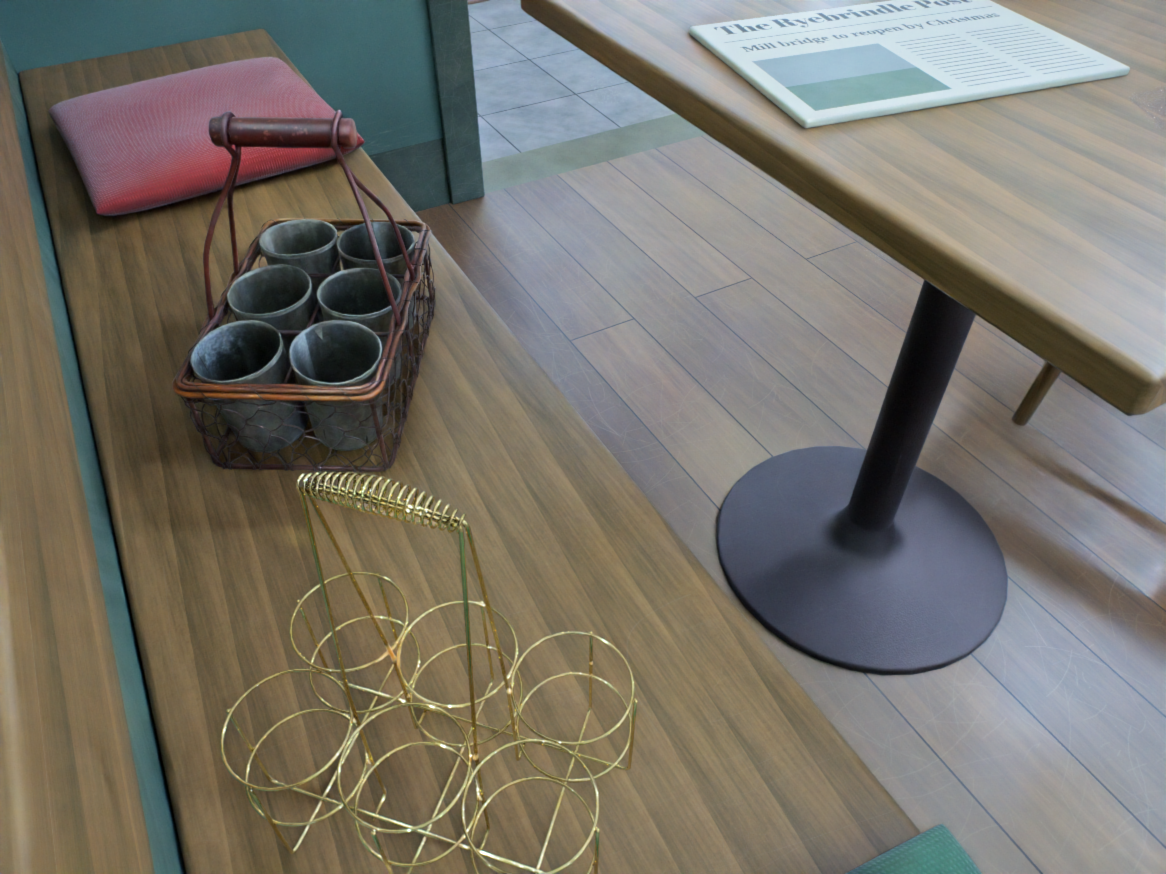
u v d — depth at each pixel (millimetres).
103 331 911
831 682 1107
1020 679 1109
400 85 1767
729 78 667
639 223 1930
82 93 1357
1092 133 596
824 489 1317
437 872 521
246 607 659
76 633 408
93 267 999
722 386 1527
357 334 751
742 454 1404
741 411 1479
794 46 696
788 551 1233
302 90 1235
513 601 662
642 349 1603
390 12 1668
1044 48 691
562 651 631
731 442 1424
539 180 2076
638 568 685
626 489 746
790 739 581
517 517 723
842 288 1744
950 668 1121
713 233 1898
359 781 511
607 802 551
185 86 1237
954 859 484
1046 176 551
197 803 551
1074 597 1200
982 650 1140
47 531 428
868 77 650
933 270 504
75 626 411
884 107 612
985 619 1161
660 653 629
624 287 1749
